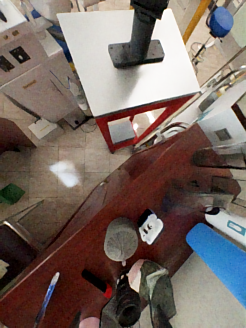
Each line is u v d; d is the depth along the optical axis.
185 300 0.176
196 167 0.226
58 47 0.408
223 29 0.836
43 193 0.984
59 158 1.020
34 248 0.624
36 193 0.972
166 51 0.238
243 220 0.164
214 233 0.185
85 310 0.175
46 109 0.601
